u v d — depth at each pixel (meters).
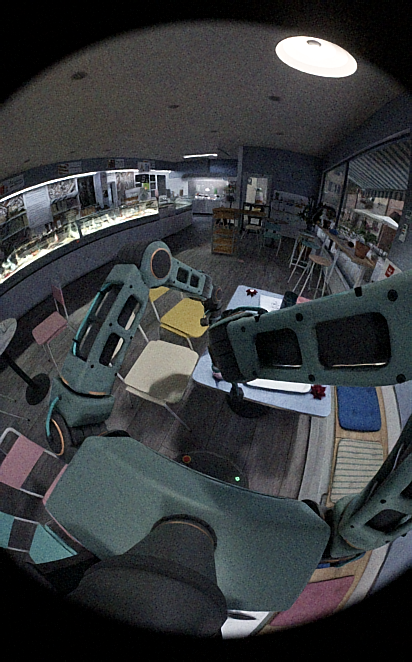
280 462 0.992
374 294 0.068
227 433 1.175
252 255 3.733
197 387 1.458
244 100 1.168
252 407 1.308
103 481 0.127
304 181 4.084
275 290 2.647
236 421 1.246
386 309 0.063
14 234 2.343
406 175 0.931
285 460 0.999
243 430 1.192
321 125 1.356
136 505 0.114
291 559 0.061
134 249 0.282
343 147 1.640
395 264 0.958
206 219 7.154
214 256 3.575
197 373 0.712
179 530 0.075
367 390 0.882
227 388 0.666
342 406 0.824
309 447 0.980
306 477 0.798
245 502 0.136
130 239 3.592
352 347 0.092
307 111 1.067
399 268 0.903
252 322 0.160
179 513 0.114
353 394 0.862
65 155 2.033
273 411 1.300
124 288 0.262
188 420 1.242
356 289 0.077
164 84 0.684
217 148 4.428
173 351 1.143
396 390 0.705
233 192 5.309
